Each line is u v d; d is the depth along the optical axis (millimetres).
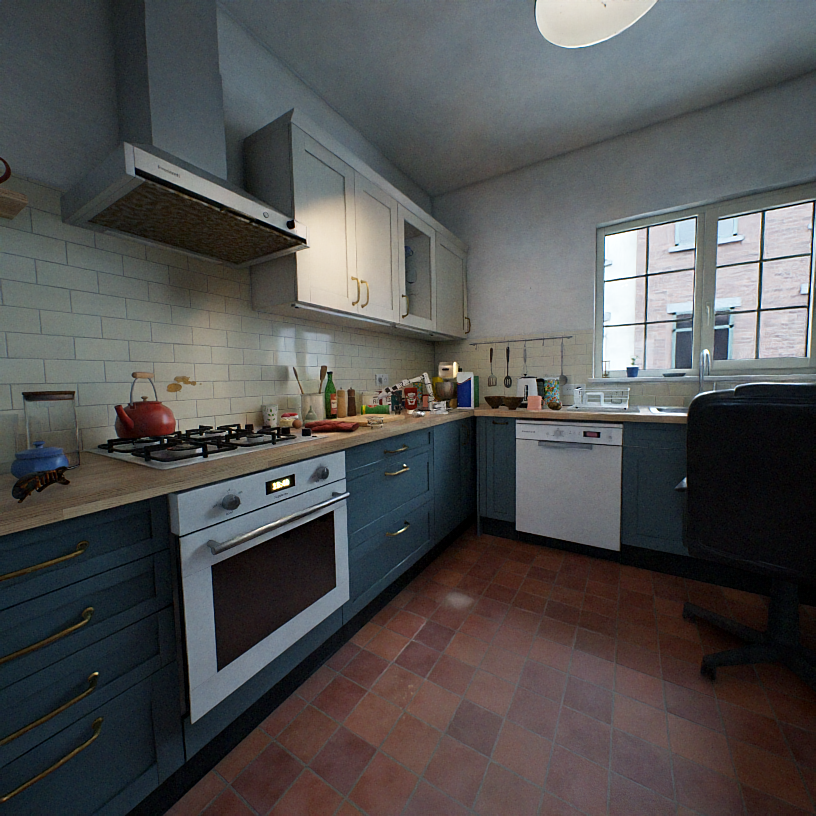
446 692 1285
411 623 1653
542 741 1105
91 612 741
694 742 1092
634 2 1016
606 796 957
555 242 2682
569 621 1645
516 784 989
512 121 2270
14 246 1040
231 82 1597
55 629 710
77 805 744
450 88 2003
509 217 2848
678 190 2279
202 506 902
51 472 717
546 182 2687
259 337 1731
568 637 1543
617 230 2539
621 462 2039
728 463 1189
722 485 1217
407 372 2889
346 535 1368
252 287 1675
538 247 2748
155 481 813
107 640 776
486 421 2462
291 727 1166
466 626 1625
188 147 1224
